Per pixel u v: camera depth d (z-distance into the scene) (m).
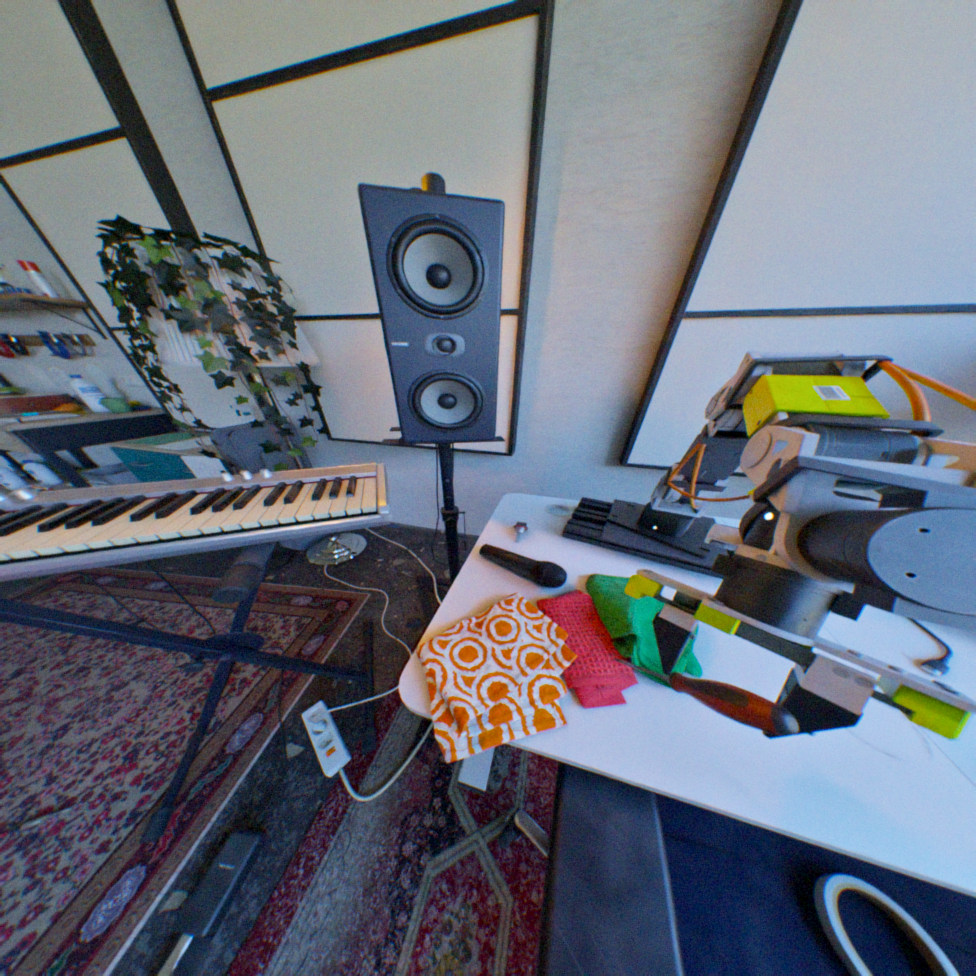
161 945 0.508
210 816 0.651
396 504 1.712
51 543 0.352
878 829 0.220
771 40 0.555
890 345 0.736
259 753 0.758
